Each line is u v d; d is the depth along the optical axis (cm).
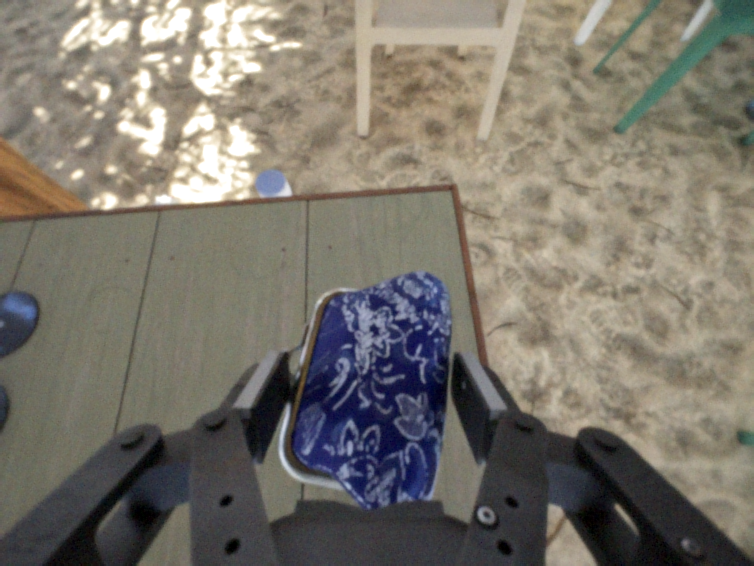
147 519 7.8
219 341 35.8
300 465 11.5
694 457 94.7
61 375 35.3
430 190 41.4
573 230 121.5
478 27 100.3
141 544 7.4
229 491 5.9
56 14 180.9
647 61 149.6
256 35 167.9
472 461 30.7
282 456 11.7
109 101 156.0
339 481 10.7
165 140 146.1
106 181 139.5
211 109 151.5
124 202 134.6
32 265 40.1
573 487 7.9
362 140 141.3
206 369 34.8
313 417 11.7
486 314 111.9
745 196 123.8
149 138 147.0
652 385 101.9
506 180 130.9
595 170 130.3
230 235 40.4
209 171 139.2
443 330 12.8
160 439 7.9
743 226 119.2
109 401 34.1
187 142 145.0
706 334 106.7
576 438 8.1
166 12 177.5
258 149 141.8
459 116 143.3
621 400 100.9
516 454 7.5
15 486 31.7
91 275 39.3
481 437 9.5
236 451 7.5
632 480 6.8
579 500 7.9
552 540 89.4
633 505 6.4
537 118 140.6
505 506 5.7
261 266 38.8
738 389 100.6
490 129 139.9
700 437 96.4
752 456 94.2
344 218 40.5
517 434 8.1
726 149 131.4
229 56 163.1
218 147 143.4
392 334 12.1
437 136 140.3
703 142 133.1
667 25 157.0
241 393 9.7
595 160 132.0
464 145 137.9
